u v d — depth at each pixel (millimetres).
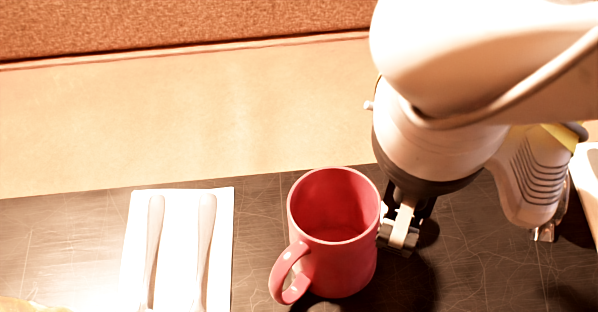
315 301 705
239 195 779
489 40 232
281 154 1197
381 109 399
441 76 247
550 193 404
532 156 411
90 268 733
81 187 1167
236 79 1292
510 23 228
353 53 1322
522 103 250
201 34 1310
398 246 485
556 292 703
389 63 261
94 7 1235
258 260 733
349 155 1190
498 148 407
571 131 409
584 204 754
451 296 704
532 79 229
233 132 1225
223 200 772
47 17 1242
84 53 1340
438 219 755
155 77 1302
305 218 721
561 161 408
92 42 1300
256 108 1253
